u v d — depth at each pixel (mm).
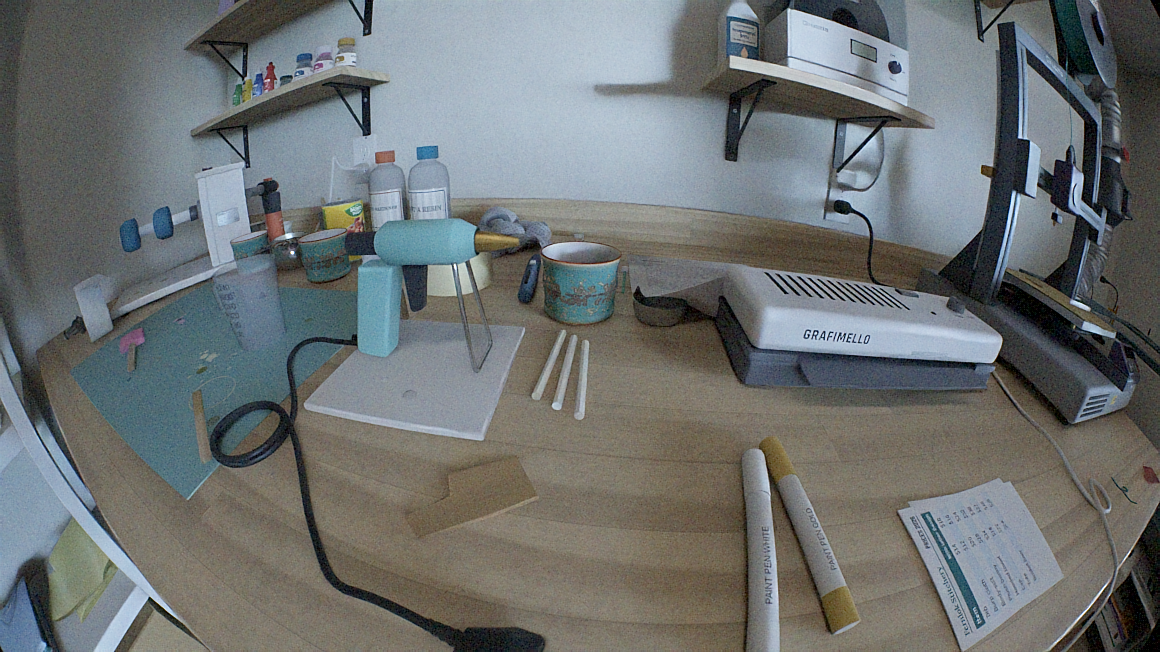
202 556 108
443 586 136
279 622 97
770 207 671
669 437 234
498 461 208
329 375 278
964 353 228
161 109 470
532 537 166
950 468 170
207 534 121
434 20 591
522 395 272
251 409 218
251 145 750
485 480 195
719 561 150
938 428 211
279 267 520
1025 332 242
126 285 480
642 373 302
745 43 472
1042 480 119
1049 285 300
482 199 714
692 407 262
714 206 691
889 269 634
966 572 96
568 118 660
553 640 117
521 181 726
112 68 258
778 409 256
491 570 147
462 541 160
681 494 191
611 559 155
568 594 138
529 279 443
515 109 664
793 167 628
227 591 98
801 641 103
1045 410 187
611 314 386
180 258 659
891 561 125
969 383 217
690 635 116
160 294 412
